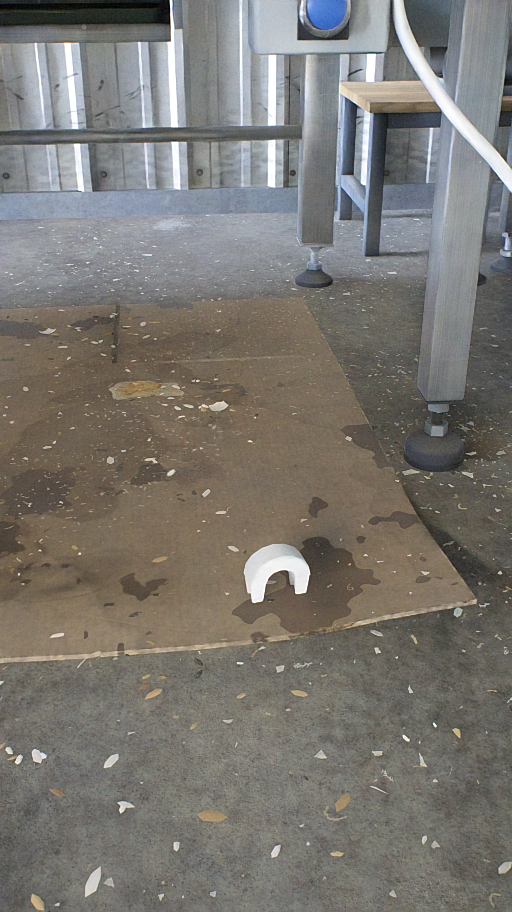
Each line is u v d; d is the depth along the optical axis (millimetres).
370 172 1754
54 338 1414
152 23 1176
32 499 979
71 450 1080
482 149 545
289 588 833
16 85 2011
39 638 773
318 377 1273
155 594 825
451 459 1033
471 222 912
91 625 788
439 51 1859
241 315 1506
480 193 899
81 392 1230
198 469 1037
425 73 528
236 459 1058
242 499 977
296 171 2156
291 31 514
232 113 2081
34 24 1164
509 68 1734
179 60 2000
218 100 2063
